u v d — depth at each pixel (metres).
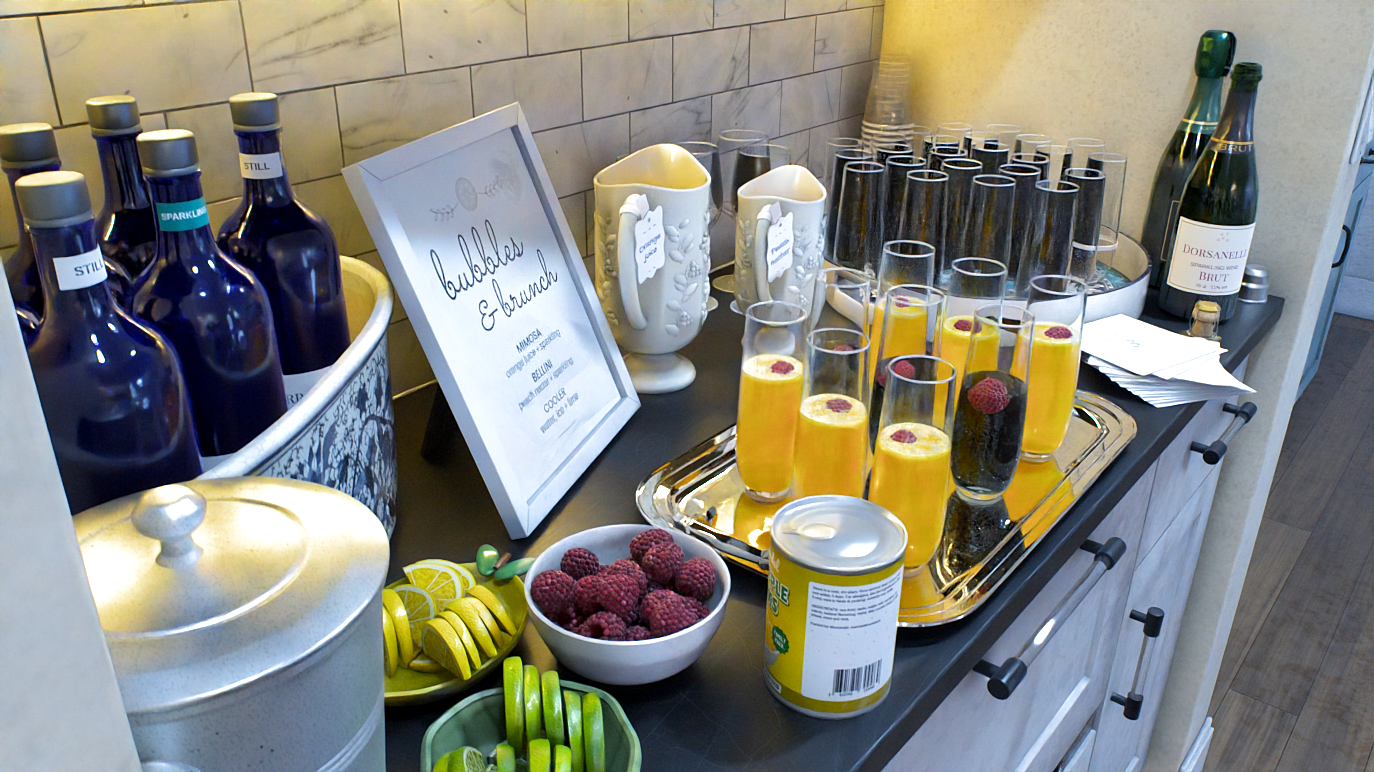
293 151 0.935
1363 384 3.387
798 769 0.649
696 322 1.097
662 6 1.246
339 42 0.940
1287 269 1.394
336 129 0.962
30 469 0.198
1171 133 1.429
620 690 0.710
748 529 0.881
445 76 1.037
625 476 0.964
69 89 0.781
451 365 0.820
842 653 0.665
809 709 0.688
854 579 0.642
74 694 0.217
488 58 1.072
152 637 0.407
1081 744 1.327
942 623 0.753
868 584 0.646
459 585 0.755
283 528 0.474
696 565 0.728
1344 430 3.098
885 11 1.627
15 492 0.197
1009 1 1.505
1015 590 0.816
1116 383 1.156
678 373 1.131
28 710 0.210
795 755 0.659
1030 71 1.519
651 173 1.120
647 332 1.079
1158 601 1.472
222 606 0.423
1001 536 0.874
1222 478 1.538
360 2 0.945
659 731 0.677
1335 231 1.419
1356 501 2.739
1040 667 1.060
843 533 0.679
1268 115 1.349
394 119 1.006
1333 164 1.322
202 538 0.462
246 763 0.415
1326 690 2.090
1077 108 1.495
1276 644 2.217
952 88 1.601
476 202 0.909
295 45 0.909
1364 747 1.952
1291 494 2.767
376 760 0.492
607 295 1.081
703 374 1.164
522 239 0.961
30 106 0.764
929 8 1.582
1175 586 1.546
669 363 1.133
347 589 0.441
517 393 0.905
